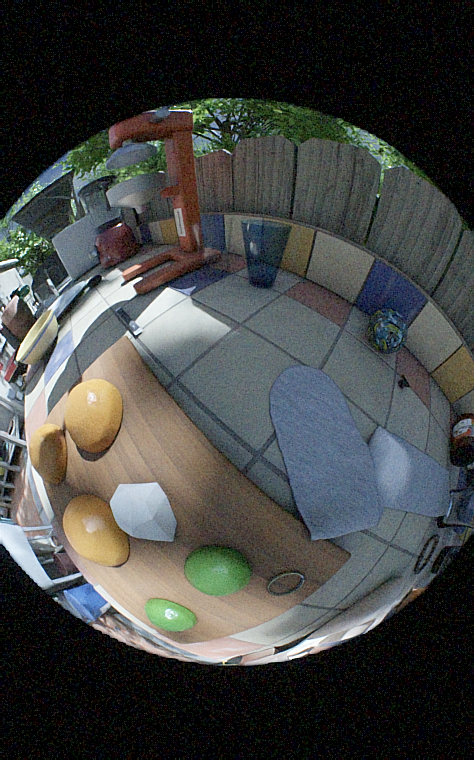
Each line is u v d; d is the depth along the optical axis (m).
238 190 0.184
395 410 0.132
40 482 0.084
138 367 0.145
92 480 0.091
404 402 0.135
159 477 0.099
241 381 0.155
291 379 0.152
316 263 0.215
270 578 0.057
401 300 0.140
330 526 0.071
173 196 0.166
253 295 0.223
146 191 0.107
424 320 0.121
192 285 0.244
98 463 0.100
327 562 0.058
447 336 0.090
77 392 0.096
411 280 0.107
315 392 0.145
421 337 0.140
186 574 0.052
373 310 0.195
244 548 0.074
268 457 0.122
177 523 0.083
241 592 0.050
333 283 0.221
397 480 0.092
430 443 0.101
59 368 0.176
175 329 0.192
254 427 0.135
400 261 0.112
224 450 0.126
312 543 0.070
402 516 0.068
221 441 0.130
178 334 0.188
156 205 0.308
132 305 0.230
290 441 0.125
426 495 0.066
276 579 0.056
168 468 0.103
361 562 0.054
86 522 0.053
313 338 0.181
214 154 0.103
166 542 0.074
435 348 0.122
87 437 0.091
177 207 0.189
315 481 0.107
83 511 0.059
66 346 0.201
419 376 0.152
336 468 0.109
